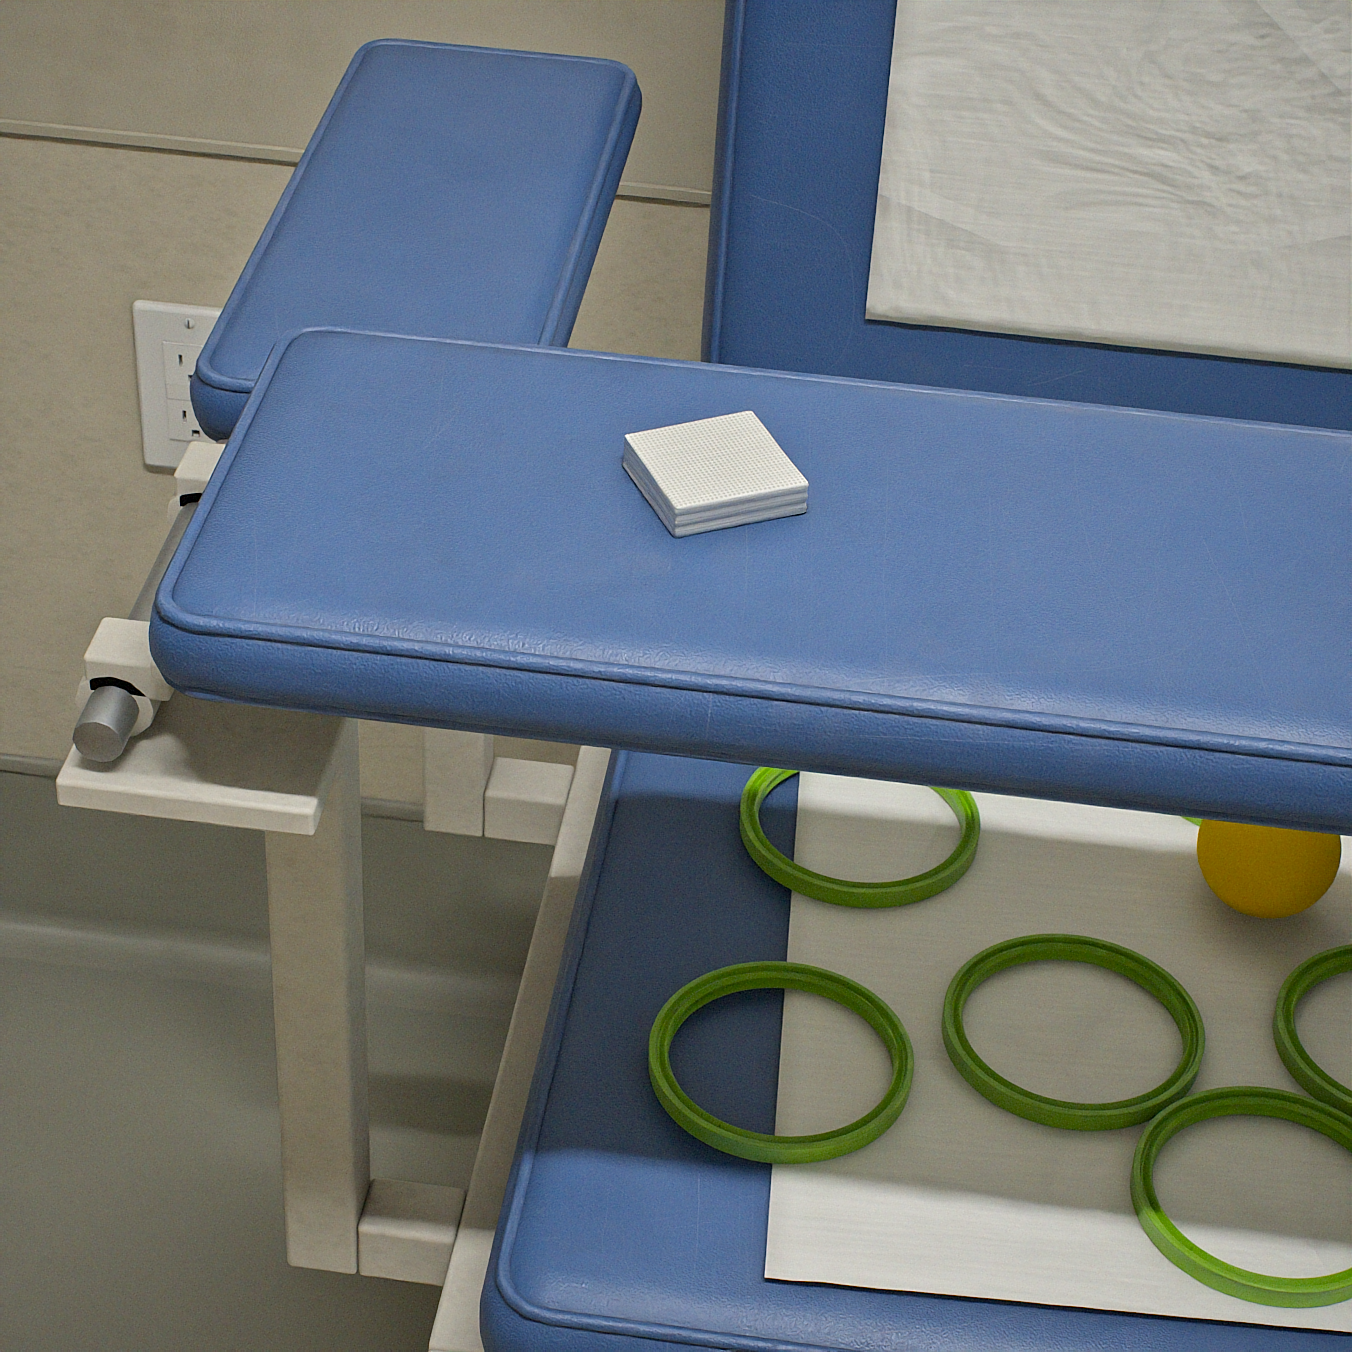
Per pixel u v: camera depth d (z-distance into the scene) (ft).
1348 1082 3.959
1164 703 2.966
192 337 5.630
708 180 5.284
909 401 3.403
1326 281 4.356
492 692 3.013
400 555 3.116
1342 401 4.458
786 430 3.341
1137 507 3.242
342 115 4.247
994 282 4.428
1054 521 3.215
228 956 6.598
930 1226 3.721
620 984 4.081
